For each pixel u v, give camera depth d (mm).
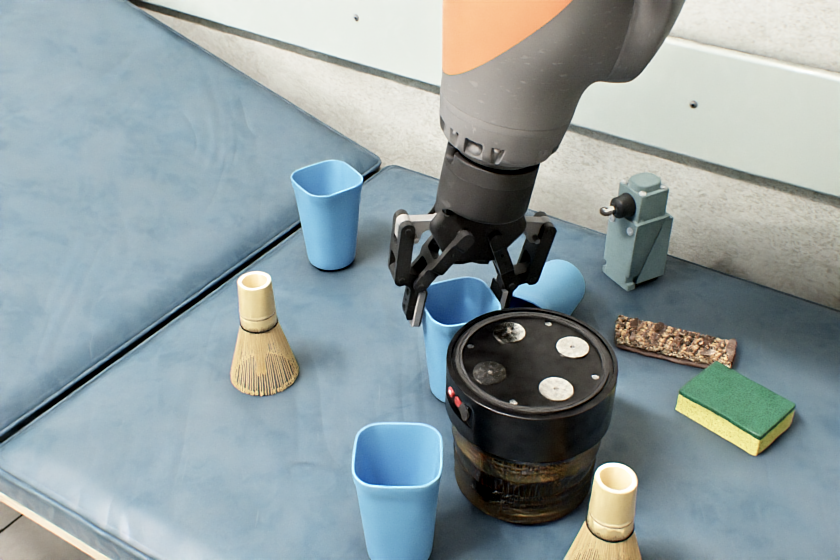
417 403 943
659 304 1058
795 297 1086
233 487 859
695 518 832
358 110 1341
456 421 795
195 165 1218
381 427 776
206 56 1377
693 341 990
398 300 1067
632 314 1045
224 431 913
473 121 767
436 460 774
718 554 804
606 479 740
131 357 997
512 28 711
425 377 972
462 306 942
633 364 983
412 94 1278
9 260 1055
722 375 934
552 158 1208
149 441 902
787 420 904
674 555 803
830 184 1024
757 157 1052
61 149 1188
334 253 1088
